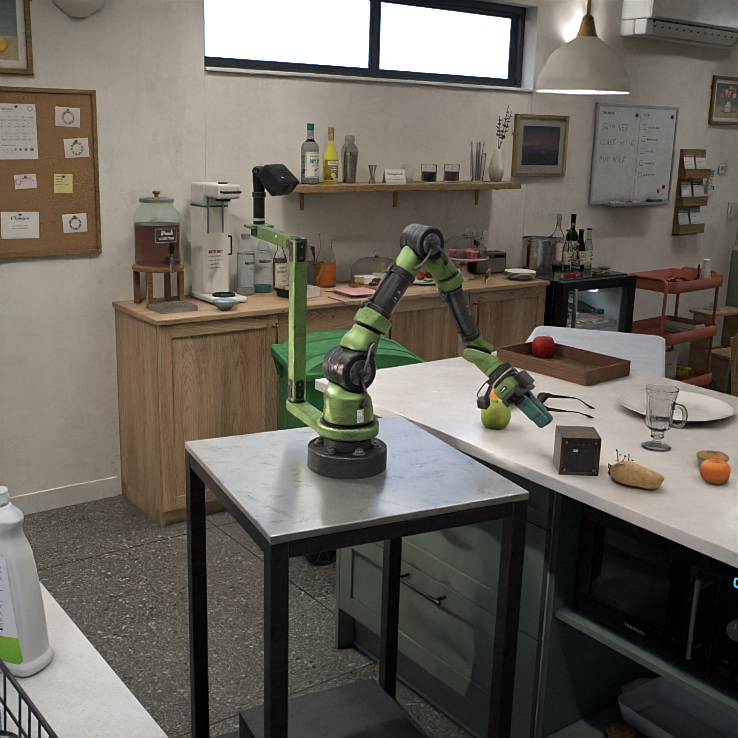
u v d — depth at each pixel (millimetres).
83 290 3954
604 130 5621
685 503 1928
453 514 1850
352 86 4525
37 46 3635
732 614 1905
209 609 3273
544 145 5350
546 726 2353
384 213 4801
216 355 3893
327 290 4438
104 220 3943
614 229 5889
